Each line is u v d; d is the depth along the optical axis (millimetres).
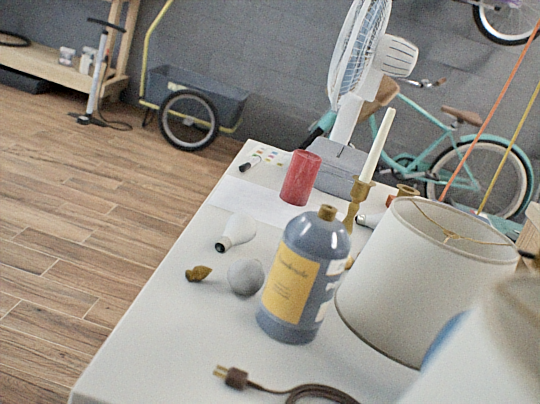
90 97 3705
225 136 4394
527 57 3963
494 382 262
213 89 4144
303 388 745
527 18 3885
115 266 2301
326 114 3844
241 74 4230
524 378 248
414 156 3968
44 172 2880
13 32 4330
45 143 3219
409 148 4259
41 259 2189
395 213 914
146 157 3498
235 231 1044
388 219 930
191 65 4252
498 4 3879
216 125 3715
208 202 1223
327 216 805
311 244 785
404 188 1149
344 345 885
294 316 820
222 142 4248
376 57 1810
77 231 2458
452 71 4050
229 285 917
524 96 4047
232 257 1033
